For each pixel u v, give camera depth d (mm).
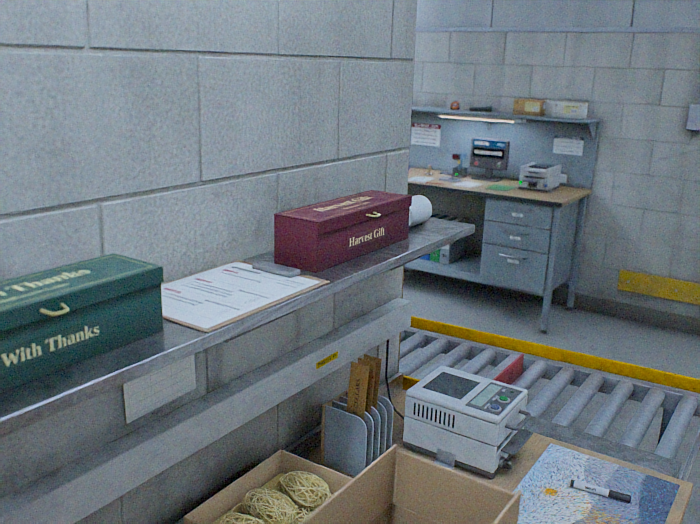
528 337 4715
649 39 4628
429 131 5645
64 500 1117
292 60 1469
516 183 5181
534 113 4945
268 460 1547
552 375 2423
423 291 5594
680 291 4832
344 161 1700
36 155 1028
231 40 1313
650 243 4899
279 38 1425
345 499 931
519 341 2488
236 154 1379
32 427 1104
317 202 1634
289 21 1440
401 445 1824
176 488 1407
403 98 1876
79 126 1079
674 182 4726
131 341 1009
